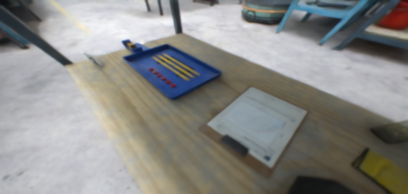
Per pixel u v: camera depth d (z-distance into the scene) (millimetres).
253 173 320
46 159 503
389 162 332
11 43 1172
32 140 555
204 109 455
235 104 466
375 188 301
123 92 510
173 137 383
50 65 938
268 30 1425
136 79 565
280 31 1355
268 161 336
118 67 626
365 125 415
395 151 360
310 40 1256
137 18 1676
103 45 1157
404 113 665
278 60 1003
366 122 423
